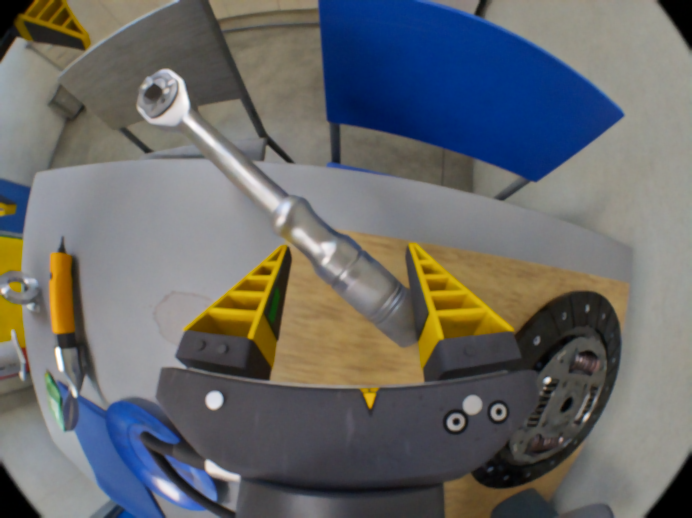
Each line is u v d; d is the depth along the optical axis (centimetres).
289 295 21.8
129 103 33.5
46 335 22.4
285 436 5.2
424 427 5.2
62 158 105.8
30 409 54.9
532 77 18.4
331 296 21.7
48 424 21.0
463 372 7.4
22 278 19.5
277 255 13.2
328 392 6.2
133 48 21.4
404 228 22.0
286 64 101.8
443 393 5.9
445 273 11.0
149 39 21.1
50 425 21.0
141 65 25.5
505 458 18.7
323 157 97.7
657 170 15.3
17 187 59.5
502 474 18.1
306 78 100.8
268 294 10.3
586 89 15.2
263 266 12.2
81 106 103.8
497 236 21.7
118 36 17.7
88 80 22.9
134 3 56.4
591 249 21.2
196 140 12.4
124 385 21.6
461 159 96.4
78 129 106.7
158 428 20.0
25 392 63.0
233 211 22.5
